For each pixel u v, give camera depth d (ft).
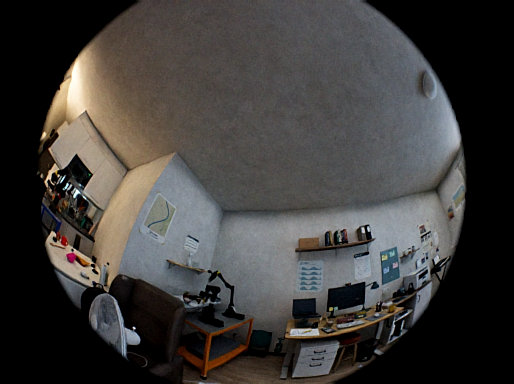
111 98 2.761
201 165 5.696
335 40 1.412
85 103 2.271
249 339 3.036
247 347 2.687
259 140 4.353
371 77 1.781
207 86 3.020
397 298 1.598
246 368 1.381
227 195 7.326
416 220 3.593
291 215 7.380
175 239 4.665
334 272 4.623
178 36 1.639
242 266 6.219
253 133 4.170
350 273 4.239
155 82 2.740
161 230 4.075
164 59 2.161
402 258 3.049
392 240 4.044
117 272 1.926
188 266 4.591
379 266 3.663
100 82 1.867
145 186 4.217
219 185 6.692
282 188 6.186
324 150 4.187
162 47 1.808
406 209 4.440
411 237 3.321
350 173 4.730
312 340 1.955
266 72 2.600
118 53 1.276
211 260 6.776
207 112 3.708
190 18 1.217
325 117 3.266
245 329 3.787
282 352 2.439
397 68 1.008
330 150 4.128
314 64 2.158
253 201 7.434
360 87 2.179
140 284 2.010
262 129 4.008
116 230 3.130
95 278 1.234
